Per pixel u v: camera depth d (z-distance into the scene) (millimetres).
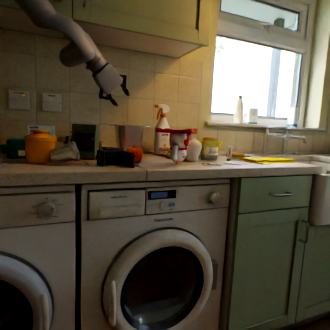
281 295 1271
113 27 1074
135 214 951
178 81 1553
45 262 854
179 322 1050
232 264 1122
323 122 2102
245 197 1086
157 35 1147
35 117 1283
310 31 2096
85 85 1353
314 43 2107
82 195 876
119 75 1148
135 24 1103
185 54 1451
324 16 2028
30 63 1245
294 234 1248
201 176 980
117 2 1071
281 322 1287
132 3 1095
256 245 1159
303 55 2123
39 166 870
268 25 1934
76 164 951
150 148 1540
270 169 1112
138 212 918
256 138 1843
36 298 812
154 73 1488
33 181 757
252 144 1836
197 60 1590
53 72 1288
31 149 918
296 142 2003
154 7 1133
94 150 1097
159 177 912
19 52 1222
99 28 1126
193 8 1204
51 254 858
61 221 853
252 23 1894
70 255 883
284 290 1275
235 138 1772
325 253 1363
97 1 1041
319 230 1305
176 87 1553
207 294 1079
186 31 1197
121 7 1080
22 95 1239
